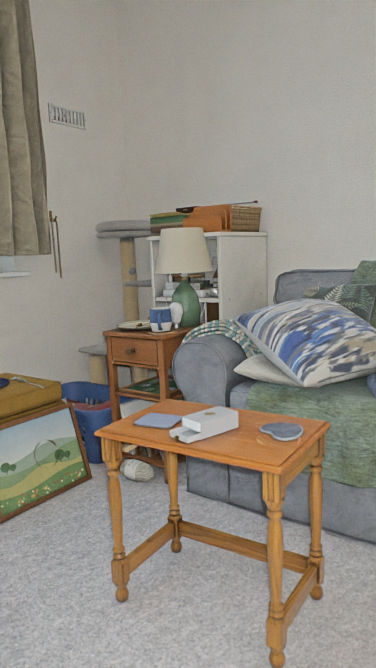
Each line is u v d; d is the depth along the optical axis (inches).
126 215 119.08
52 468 77.77
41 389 80.30
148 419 51.18
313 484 49.71
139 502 74.17
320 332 60.32
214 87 100.73
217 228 85.42
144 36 108.70
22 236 92.37
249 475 69.25
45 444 77.74
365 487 57.49
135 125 113.95
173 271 79.17
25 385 81.36
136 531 66.39
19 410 77.20
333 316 62.67
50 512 72.35
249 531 65.25
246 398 66.37
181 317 82.43
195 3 100.28
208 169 104.53
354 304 72.08
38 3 96.54
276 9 90.92
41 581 56.89
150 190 114.35
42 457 76.87
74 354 109.22
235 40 96.51
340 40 85.34
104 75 110.86
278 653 43.32
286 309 64.35
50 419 79.37
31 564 60.16
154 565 58.95
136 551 54.58
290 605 45.29
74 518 70.39
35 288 100.18
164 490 77.62
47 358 103.60
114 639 47.80
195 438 45.27
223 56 98.51
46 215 92.15
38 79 97.62
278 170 95.53
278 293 86.00
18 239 92.63
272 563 41.81
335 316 62.70
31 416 76.50
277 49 91.97
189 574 57.02
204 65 101.27
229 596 53.09
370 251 87.90
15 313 96.93
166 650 46.20
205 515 69.70
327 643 46.22
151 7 106.50
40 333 101.83
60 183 103.35
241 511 70.36
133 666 44.56
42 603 53.24
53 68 100.19
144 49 109.24
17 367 98.06
